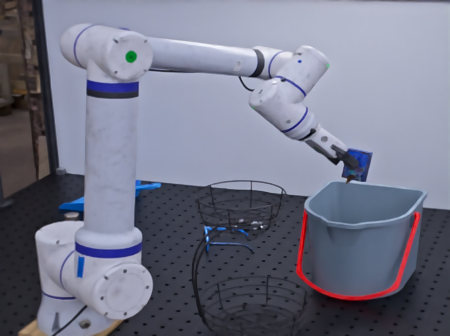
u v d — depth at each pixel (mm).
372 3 3086
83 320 2369
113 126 2086
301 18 3189
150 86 3485
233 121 3416
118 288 2178
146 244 3002
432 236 3010
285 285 2676
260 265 2818
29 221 3232
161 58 2290
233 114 3406
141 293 2223
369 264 2526
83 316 2374
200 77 3400
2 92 8013
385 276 2556
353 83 3206
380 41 3121
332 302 2563
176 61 2320
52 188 3574
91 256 2160
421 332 2383
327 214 2798
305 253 2911
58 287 2347
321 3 3146
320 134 2456
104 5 3433
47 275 2350
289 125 2420
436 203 3254
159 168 3597
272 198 3403
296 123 2419
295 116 2410
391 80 3155
